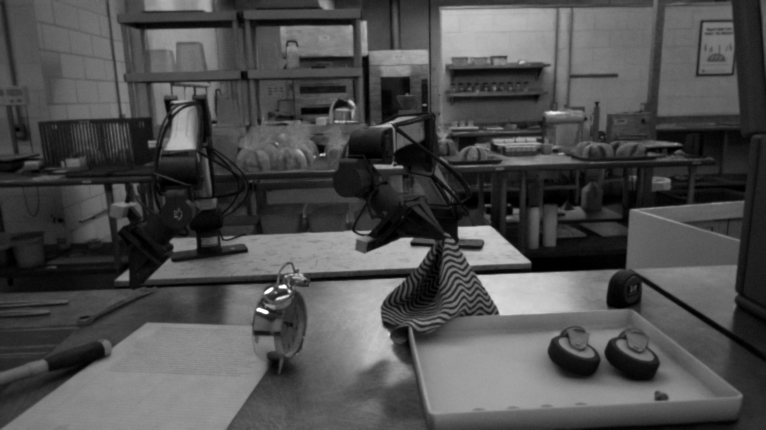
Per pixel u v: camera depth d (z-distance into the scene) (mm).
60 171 3459
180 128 1178
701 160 3404
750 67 1012
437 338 955
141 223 1122
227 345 957
